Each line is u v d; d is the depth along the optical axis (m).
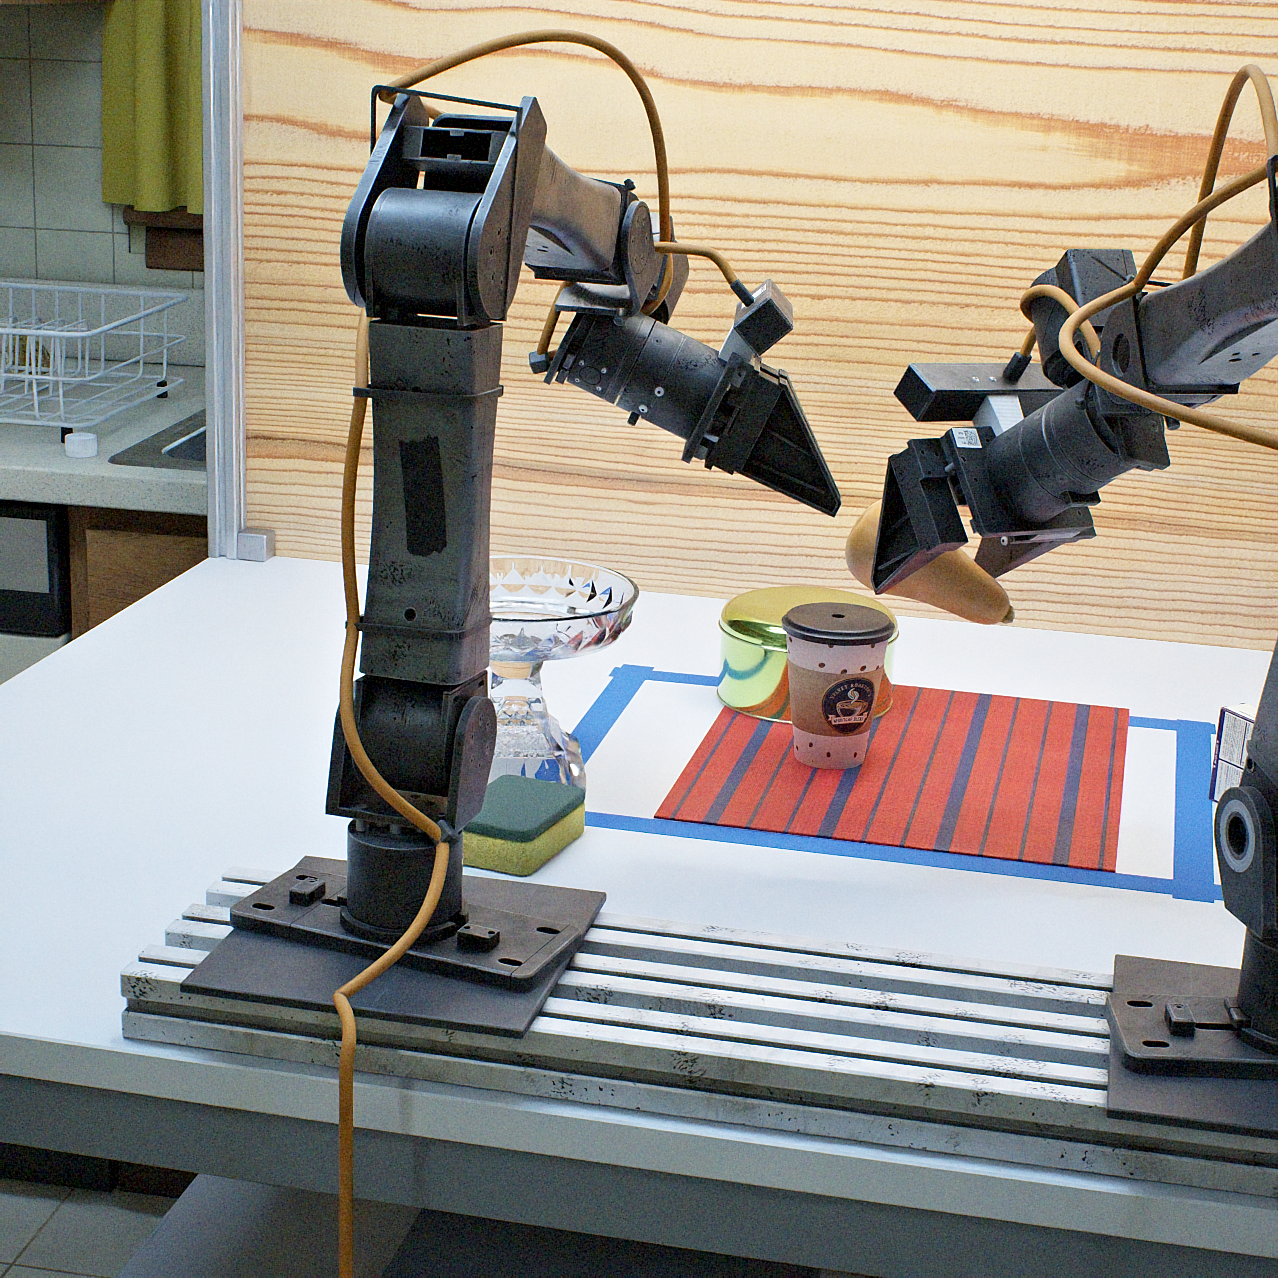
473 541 1.224
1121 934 1.438
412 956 1.240
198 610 2.052
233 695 1.825
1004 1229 1.164
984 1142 1.155
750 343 1.431
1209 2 1.921
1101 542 2.066
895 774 1.701
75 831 1.536
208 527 2.220
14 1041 1.251
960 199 2.010
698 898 1.468
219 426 2.195
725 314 2.083
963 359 2.048
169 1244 2.204
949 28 1.972
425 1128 1.209
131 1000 1.250
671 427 1.491
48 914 1.404
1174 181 1.967
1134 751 1.779
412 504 1.223
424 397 1.196
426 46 2.075
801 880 1.504
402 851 1.236
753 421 1.472
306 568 2.204
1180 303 1.225
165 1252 2.190
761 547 2.136
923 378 1.423
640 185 2.068
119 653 1.920
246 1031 1.231
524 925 1.279
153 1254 2.185
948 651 2.020
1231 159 1.952
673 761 1.716
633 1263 1.746
